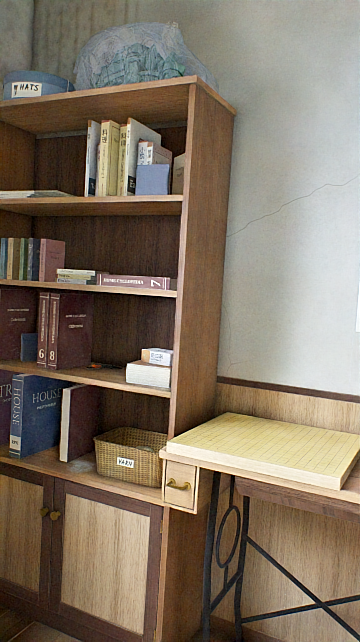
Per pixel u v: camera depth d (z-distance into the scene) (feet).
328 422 5.485
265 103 5.688
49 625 6.043
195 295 5.334
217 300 5.845
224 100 5.496
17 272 6.333
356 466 4.611
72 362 6.240
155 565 5.313
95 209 6.081
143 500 5.358
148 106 5.676
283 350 5.683
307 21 5.462
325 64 5.395
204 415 5.795
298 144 5.543
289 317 5.643
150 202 5.293
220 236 5.769
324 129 5.419
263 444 4.751
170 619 5.460
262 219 5.743
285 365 5.679
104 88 5.366
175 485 4.742
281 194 5.640
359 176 5.281
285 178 5.616
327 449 4.720
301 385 5.608
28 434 6.267
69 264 6.873
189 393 5.405
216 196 5.585
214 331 5.844
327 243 5.441
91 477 5.739
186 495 4.696
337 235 5.394
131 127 5.536
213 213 5.554
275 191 5.669
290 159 5.586
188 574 5.774
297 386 5.627
